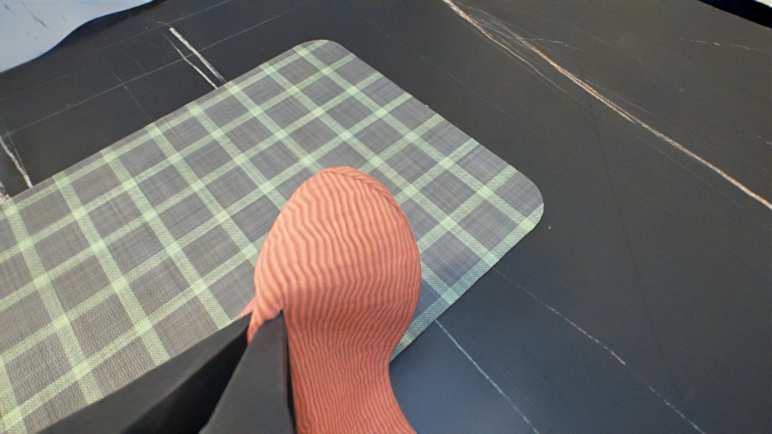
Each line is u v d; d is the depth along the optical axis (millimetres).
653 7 363
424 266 234
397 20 369
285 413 60
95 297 232
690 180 261
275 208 260
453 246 240
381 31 361
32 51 358
